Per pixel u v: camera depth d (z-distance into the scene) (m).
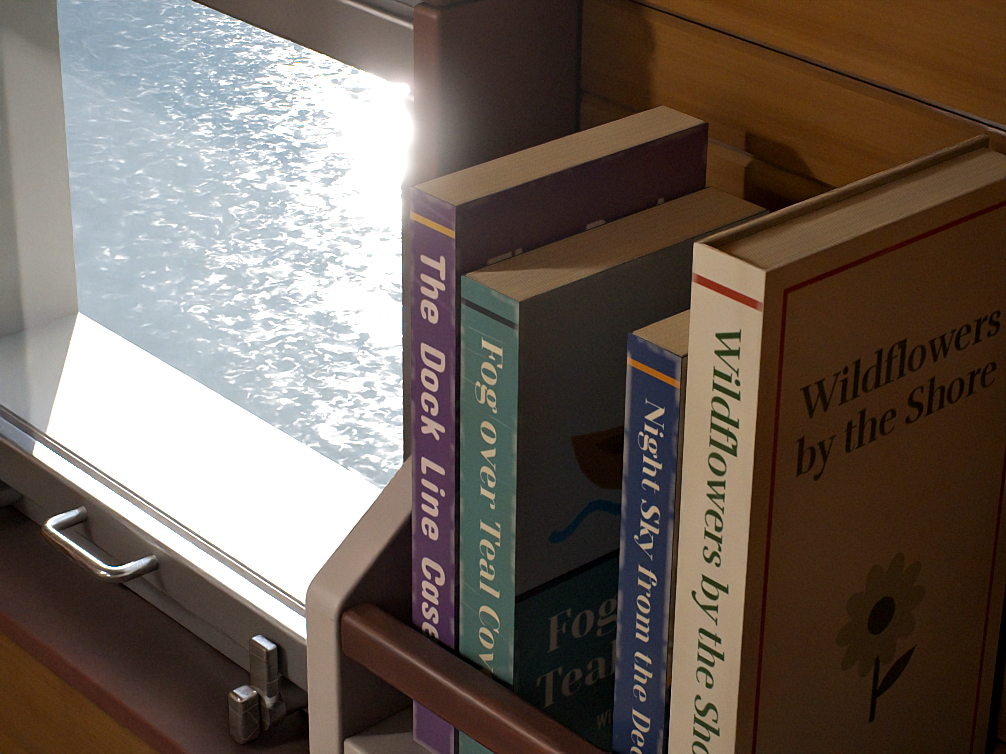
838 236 0.682
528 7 0.853
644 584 0.728
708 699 0.723
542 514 0.774
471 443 0.772
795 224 0.689
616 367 0.774
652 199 0.800
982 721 0.815
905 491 0.735
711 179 0.850
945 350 0.723
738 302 0.664
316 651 0.840
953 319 0.721
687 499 0.704
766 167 0.831
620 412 0.783
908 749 0.789
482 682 0.785
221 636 1.182
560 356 0.754
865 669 0.755
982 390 0.745
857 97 0.788
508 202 0.755
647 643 0.736
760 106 0.821
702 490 0.698
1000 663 0.815
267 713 1.113
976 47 0.746
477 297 0.748
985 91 0.748
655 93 0.857
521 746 0.766
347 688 0.841
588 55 0.877
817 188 0.815
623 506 0.725
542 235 0.771
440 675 0.790
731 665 0.711
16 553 1.270
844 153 0.799
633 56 0.860
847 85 0.791
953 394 0.735
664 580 0.721
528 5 0.853
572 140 0.790
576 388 0.764
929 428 0.732
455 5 0.834
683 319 0.708
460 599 0.802
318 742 0.857
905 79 0.771
